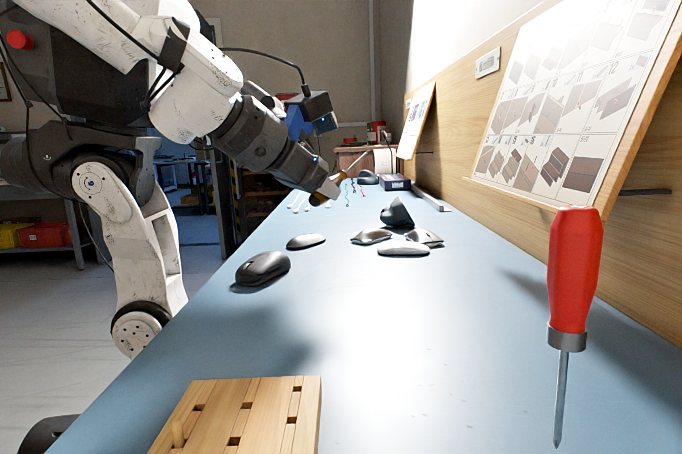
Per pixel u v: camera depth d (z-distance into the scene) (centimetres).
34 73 78.2
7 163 85.9
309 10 372.0
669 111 45.9
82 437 36.0
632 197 52.2
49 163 85.3
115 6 43.7
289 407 34.9
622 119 44.2
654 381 40.4
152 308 92.3
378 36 376.9
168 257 101.1
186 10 89.6
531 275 70.4
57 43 75.2
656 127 47.8
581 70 55.0
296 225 119.2
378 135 302.9
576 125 52.5
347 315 57.7
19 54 77.4
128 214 85.8
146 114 83.9
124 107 80.1
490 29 102.9
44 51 77.4
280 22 374.2
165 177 985.8
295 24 374.5
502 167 71.8
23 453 101.2
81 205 412.1
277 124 57.1
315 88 387.0
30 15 76.0
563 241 27.3
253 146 55.2
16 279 339.1
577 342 28.5
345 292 66.2
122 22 44.0
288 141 59.7
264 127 55.1
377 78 385.0
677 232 45.5
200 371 45.3
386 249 85.2
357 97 388.8
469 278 70.2
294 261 84.2
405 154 178.3
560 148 54.8
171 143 967.8
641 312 51.5
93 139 84.3
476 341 49.1
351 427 35.6
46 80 78.7
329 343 50.1
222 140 54.4
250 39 377.4
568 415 36.0
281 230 113.5
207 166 943.2
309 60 381.4
